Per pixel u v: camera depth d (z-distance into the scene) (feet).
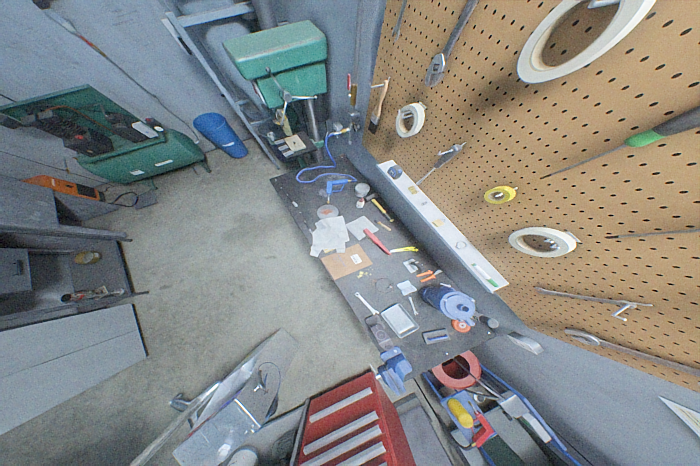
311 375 5.244
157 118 5.880
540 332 2.022
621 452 2.120
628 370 1.482
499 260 1.915
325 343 5.494
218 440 2.778
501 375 3.924
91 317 4.774
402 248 3.425
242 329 5.649
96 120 5.164
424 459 3.678
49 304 5.010
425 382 5.150
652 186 0.830
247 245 6.502
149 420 4.975
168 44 4.428
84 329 4.537
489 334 2.984
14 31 3.500
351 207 3.748
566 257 1.327
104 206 6.604
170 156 6.037
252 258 6.350
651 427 1.604
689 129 0.649
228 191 7.216
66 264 5.803
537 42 0.809
